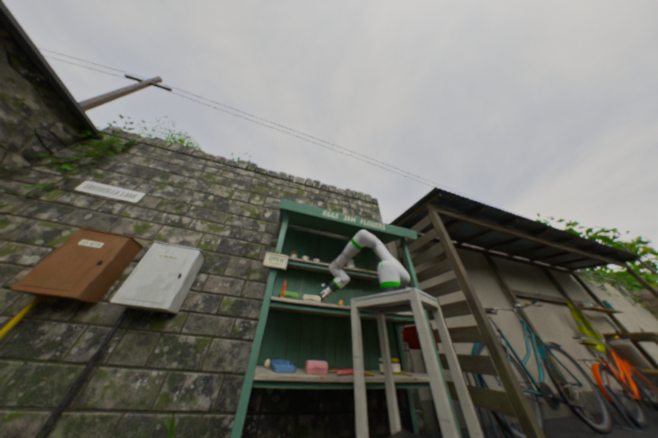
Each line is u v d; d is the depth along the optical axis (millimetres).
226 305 1511
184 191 2082
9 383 933
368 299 995
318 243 2158
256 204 2297
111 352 1133
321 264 1732
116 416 982
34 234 1377
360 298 1036
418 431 1297
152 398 1067
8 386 925
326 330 1588
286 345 1426
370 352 1580
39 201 1531
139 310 1312
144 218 1741
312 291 1773
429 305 919
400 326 1869
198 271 1596
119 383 1061
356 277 1990
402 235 1870
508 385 1065
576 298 3257
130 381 1080
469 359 1302
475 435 653
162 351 1212
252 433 1106
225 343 1350
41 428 885
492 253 3143
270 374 991
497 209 2209
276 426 1160
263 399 1227
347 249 1521
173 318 1343
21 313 1060
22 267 1239
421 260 2014
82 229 1345
